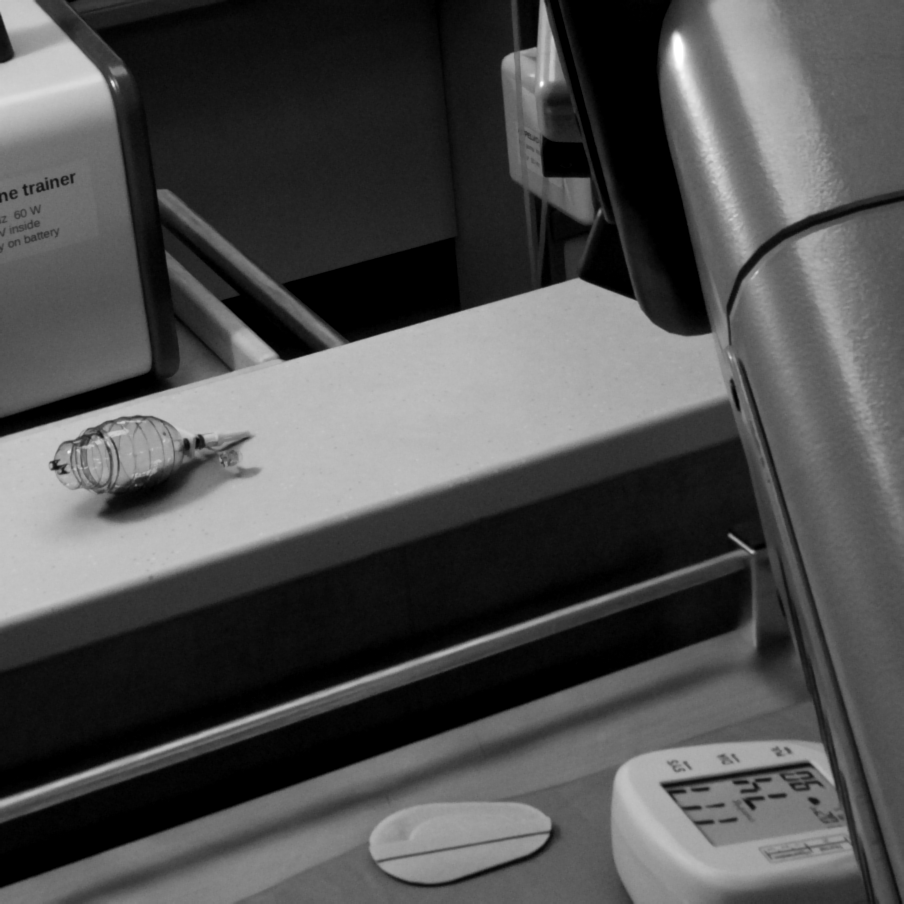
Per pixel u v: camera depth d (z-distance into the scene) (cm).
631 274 32.4
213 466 119.7
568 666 125.7
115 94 137.2
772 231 26.4
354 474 117.3
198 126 338.9
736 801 98.6
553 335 129.8
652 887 95.9
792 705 111.8
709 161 27.7
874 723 22.5
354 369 128.5
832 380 24.7
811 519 24.2
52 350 139.5
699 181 27.9
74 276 138.8
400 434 120.8
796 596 24.5
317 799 109.2
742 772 100.5
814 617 24.0
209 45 336.0
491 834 104.4
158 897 103.8
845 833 96.1
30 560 112.7
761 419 25.6
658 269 31.5
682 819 96.5
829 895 93.7
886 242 25.6
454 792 108.6
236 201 344.7
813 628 23.9
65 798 104.1
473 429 120.4
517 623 123.5
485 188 348.2
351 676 120.2
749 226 26.7
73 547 113.5
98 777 104.5
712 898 93.0
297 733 119.8
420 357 129.0
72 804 115.7
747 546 115.6
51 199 136.7
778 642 117.2
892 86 27.1
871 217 25.9
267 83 341.3
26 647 108.7
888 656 22.6
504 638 111.4
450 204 359.5
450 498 115.8
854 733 22.8
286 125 344.5
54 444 123.9
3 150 134.6
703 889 93.1
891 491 23.6
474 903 100.9
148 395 137.7
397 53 348.5
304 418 123.6
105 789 116.2
